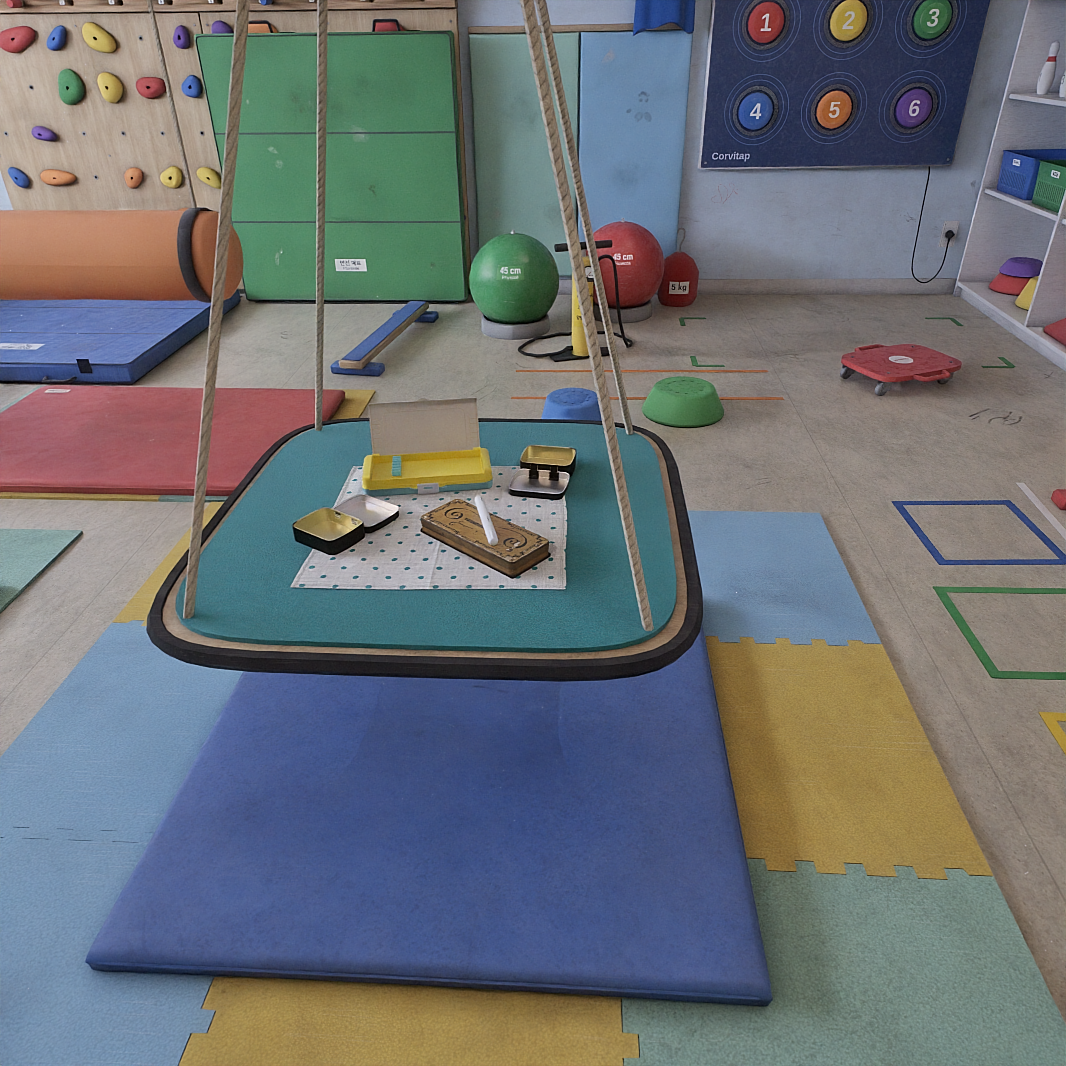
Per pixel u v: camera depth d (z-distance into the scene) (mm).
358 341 3822
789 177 4099
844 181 4093
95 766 1588
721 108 3910
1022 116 3854
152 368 3514
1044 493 2474
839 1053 1124
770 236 4246
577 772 1488
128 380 3354
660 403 2952
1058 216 3365
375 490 1384
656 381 3324
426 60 3760
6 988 1221
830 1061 1116
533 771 1494
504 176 4142
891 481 2556
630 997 1191
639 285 3878
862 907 1308
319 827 1395
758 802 1487
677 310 4170
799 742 1611
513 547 1198
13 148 4203
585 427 1632
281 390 3150
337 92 3851
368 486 1380
